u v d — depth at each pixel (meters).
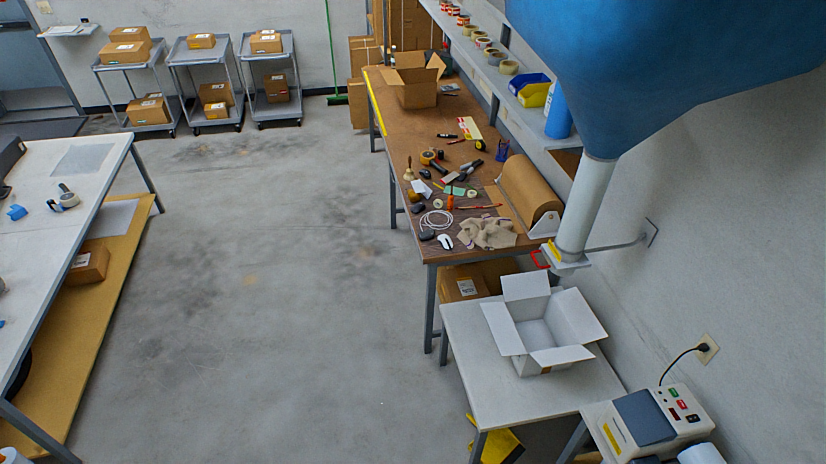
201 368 2.801
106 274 3.109
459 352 2.237
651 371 1.912
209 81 5.400
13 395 2.373
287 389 2.693
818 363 1.216
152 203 3.738
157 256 3.555
